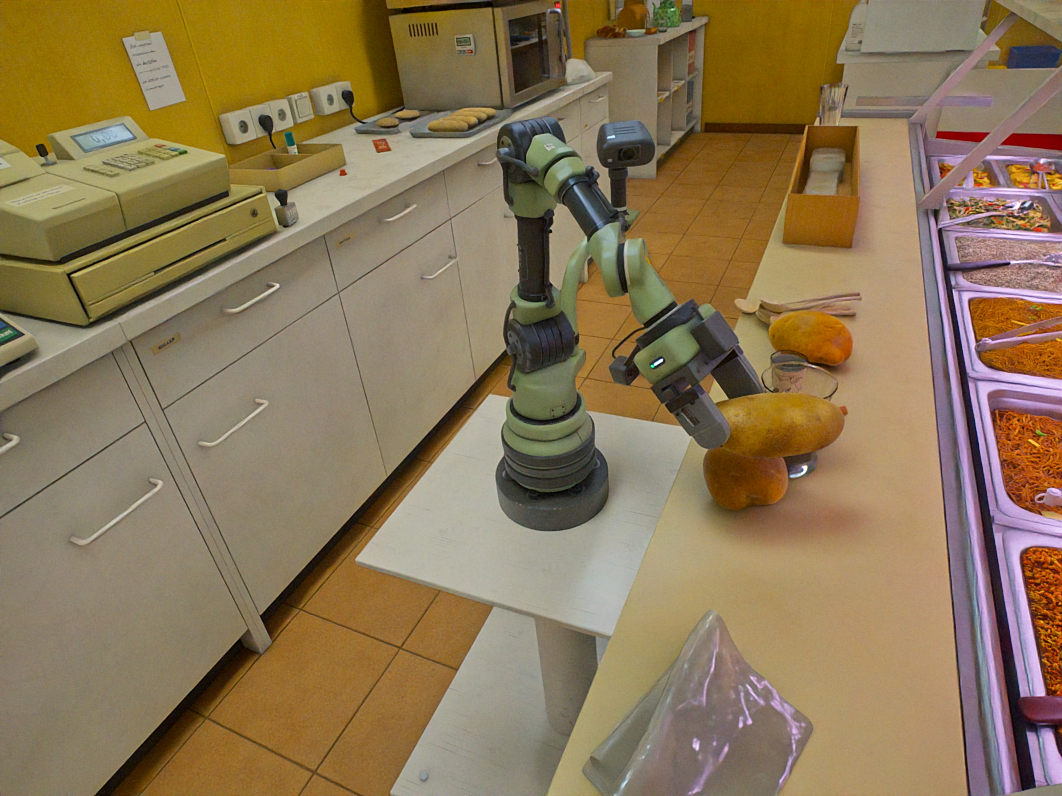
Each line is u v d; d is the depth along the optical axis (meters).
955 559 0.646
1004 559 0.742
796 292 1.168
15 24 1.453
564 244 2.927
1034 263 1.368
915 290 1.138
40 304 1.108
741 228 3.704
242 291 1.367
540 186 0.756
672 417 2.262
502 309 2.474
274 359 1.478
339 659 1.560
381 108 2.618
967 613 0.602
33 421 1.033
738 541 0.693
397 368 1.919
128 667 1.256
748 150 5.100
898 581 0.631
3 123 1.462
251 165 1.842
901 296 1.123
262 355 1.444
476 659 1.514
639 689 0.562
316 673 1.533
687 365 0.602
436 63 2.364
